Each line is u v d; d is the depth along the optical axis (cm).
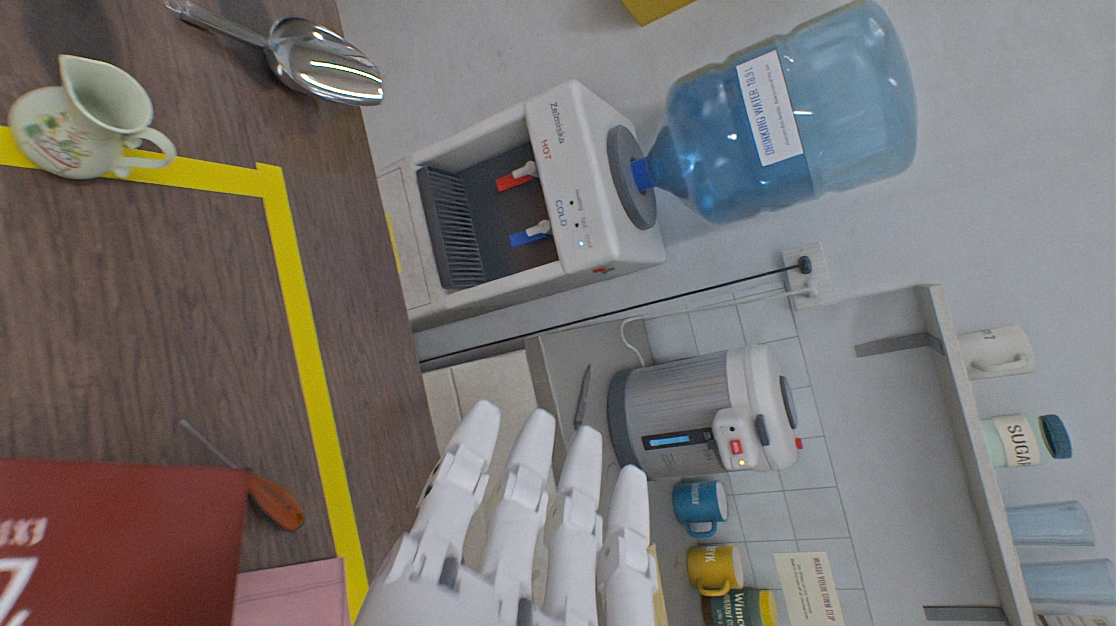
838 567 110.1
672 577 104.6
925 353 102.7
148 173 48.2
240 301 52.9
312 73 66.4
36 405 38.1
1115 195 89.9
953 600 102.9
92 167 40.9
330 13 73.4
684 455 89.6
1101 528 93.0
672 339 122.3
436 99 148.1
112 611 16.3
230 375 50.4
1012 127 95.2
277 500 48.8
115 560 16.7
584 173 91.1
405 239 108.5
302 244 60.8
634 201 96.7
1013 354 86.7
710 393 87.4
